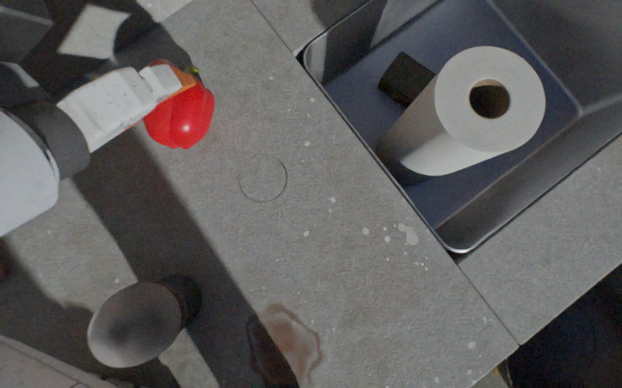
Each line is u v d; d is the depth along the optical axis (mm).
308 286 344
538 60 524
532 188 381
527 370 1198
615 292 1036
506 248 349
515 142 275
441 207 500
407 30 529
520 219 352
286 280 344
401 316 341
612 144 362
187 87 274
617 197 355
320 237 349
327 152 359
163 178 355
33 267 344
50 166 168
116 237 348
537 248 349
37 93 194
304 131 361
